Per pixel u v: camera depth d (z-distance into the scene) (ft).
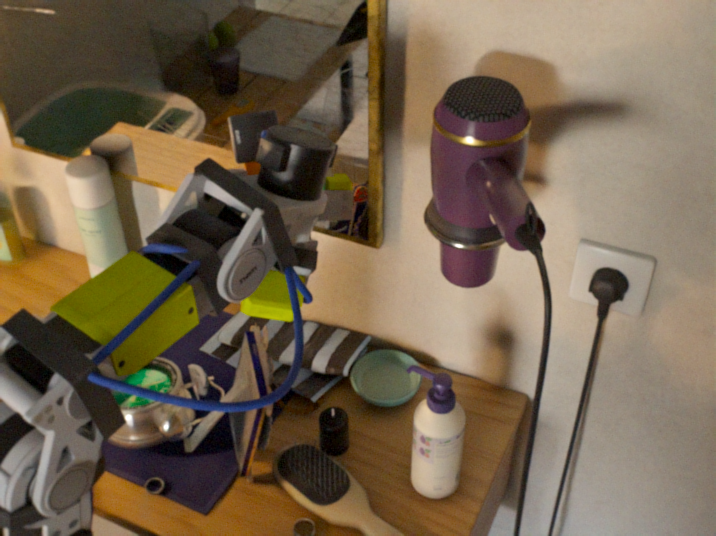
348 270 3.919
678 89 2.847
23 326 2.145
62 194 4.404
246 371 3.488
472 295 3.714
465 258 3.084
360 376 3.960
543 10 2.872
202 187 2.479
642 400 3.679
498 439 3.744
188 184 2.431
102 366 2.096
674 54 2.786
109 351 2.066
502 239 2.999
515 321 3.703
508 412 3.846
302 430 3.788
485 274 3.149
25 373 2.192
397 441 3.742
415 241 3.665
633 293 3.339
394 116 3.344
